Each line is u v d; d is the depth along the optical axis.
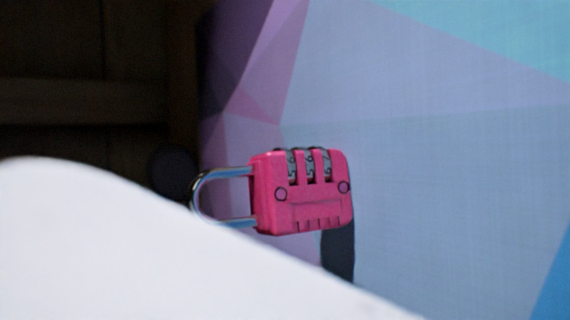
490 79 0.099
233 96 0.261
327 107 0.163
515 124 0.094
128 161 0.493
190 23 0.358
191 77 0.363
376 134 0.137
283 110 0.198
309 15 0.173
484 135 0.101
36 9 0.452
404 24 0.123
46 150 0.453
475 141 0.103
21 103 0.403
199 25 0.324
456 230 0.110
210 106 0.306
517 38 0.093
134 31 0.499
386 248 0.135
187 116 0.383
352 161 0.150
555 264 0.087
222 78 0.279
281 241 0.206
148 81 0.506
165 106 0.468
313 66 0.171
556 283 0.087
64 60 0.463
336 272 0.162
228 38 0.264
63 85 0.420
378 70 0.135
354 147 0.148
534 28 0.089
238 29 0.248
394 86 0.128
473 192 0.104
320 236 0.172
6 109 0.397
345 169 0.150
